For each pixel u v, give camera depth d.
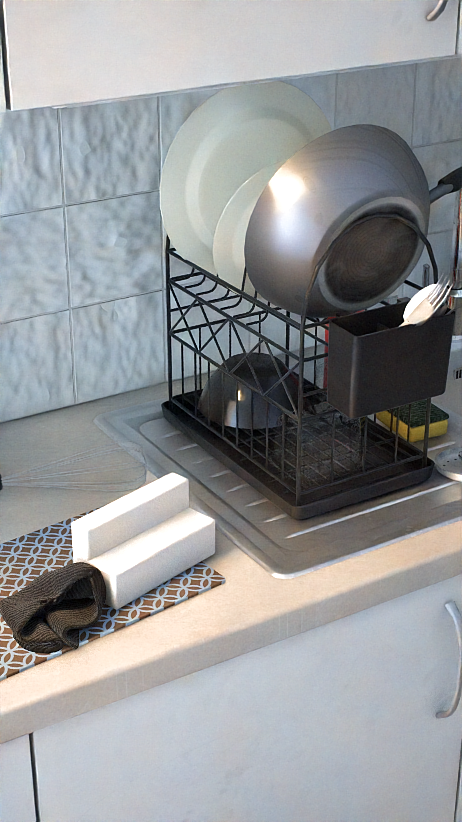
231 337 2.004
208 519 1.505
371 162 1.493
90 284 1.838
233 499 1.659
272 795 1.565
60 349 1.852
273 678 1.489
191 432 1.787
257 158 1.681
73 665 1.340
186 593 1.452
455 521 1.599
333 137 1.498
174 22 1.409
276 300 1.577
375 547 1.542
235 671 1.452
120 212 1.820
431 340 1.529
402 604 1.559
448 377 2.092
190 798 1.491
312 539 1.570
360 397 1.507
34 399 1.861
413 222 1.542
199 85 1.454
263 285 1.560
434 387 1.565
